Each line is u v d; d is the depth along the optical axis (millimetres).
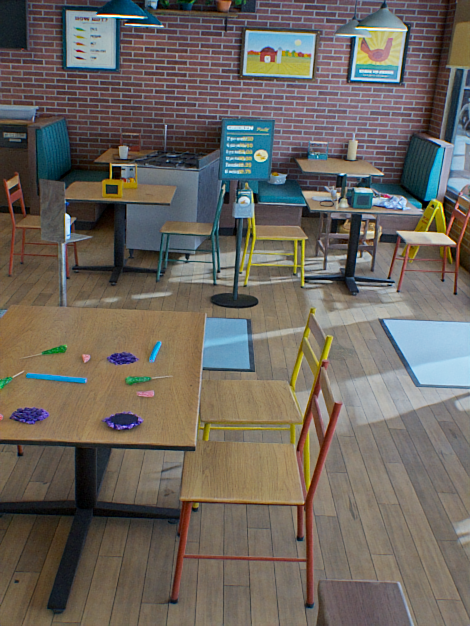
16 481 3274
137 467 3429
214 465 2645
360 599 1141
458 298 6109
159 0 7920
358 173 7615
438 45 8206
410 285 6399
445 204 7737
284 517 3111
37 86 8341
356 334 5206
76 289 5877
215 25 8120
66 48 8177
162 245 6065
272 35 8148
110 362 2779
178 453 3564
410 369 4646
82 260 6674
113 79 8318
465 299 6092
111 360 2776
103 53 8207
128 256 6872
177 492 3250
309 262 6960
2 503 3030
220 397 3167
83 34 8135
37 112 8396
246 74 8295
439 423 3983
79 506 2982
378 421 3973
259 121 5267
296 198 7662
